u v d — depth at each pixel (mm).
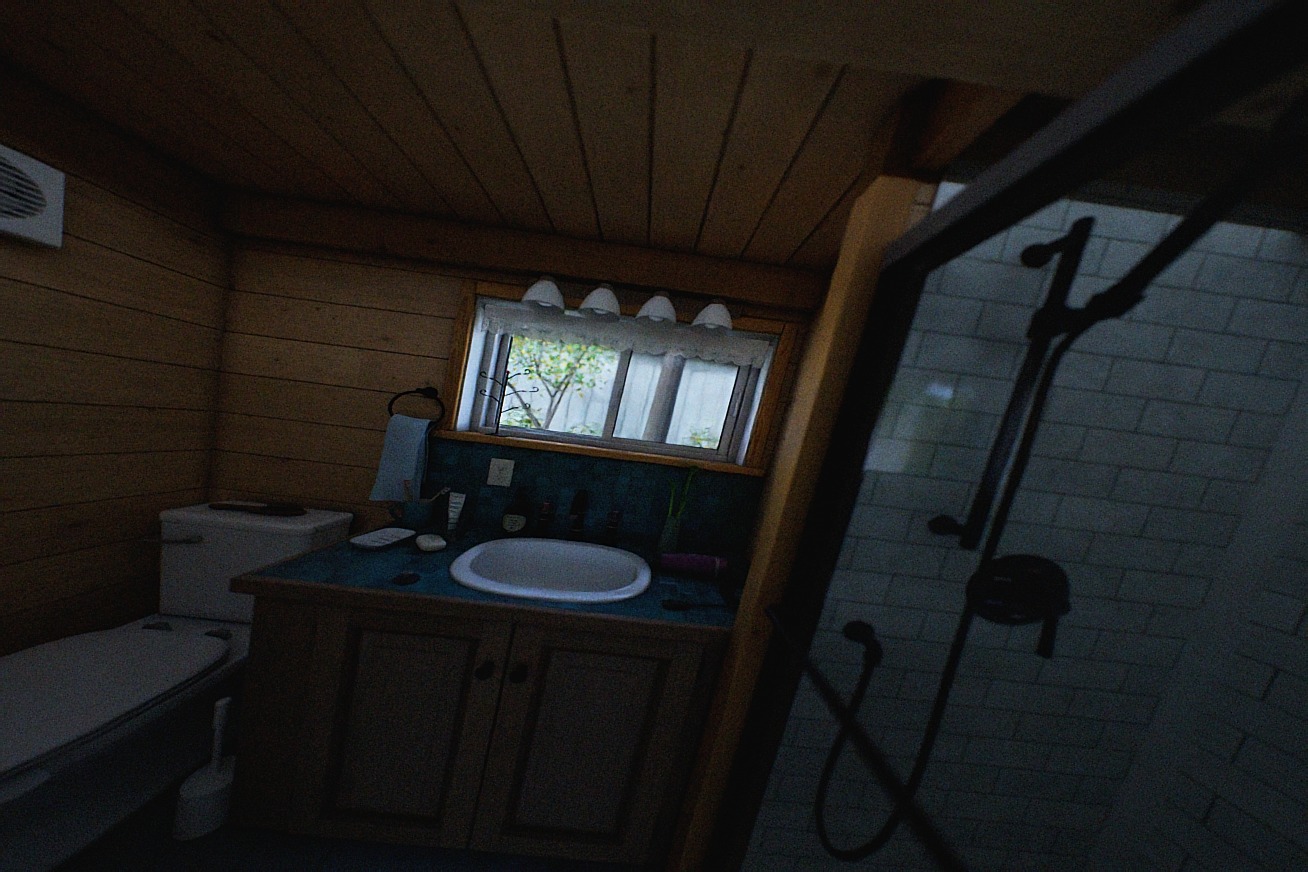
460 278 1011
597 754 686
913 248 448
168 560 908
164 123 721
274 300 1011
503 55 501
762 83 495
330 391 1043
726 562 869
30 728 574
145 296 852
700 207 777
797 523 558
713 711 642
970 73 363
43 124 670
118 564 915
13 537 747
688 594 776
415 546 856
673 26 353
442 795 703
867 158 553
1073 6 302
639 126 589
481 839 703
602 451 1047
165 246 865
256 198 942
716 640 644
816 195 697
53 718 594
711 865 607
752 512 1095
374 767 683
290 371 1035
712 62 476
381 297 1015
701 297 1019
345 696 669
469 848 706
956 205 392
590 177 726
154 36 539
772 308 1033
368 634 659
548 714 681
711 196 739
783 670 538
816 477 550
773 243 879
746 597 616
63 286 735
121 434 866
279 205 945
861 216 527
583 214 856
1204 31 218
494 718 677
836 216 751
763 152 611
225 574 915
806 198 709
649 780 693
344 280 1008
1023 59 345
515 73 525
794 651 415
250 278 1004
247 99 634
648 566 890
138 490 920
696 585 829
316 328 1022
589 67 502
